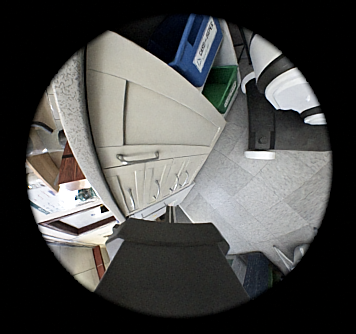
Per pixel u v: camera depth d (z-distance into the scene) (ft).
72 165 0.499
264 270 1.071
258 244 1.612
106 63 0.217
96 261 3.841
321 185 0.619
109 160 0.591
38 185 0.674
